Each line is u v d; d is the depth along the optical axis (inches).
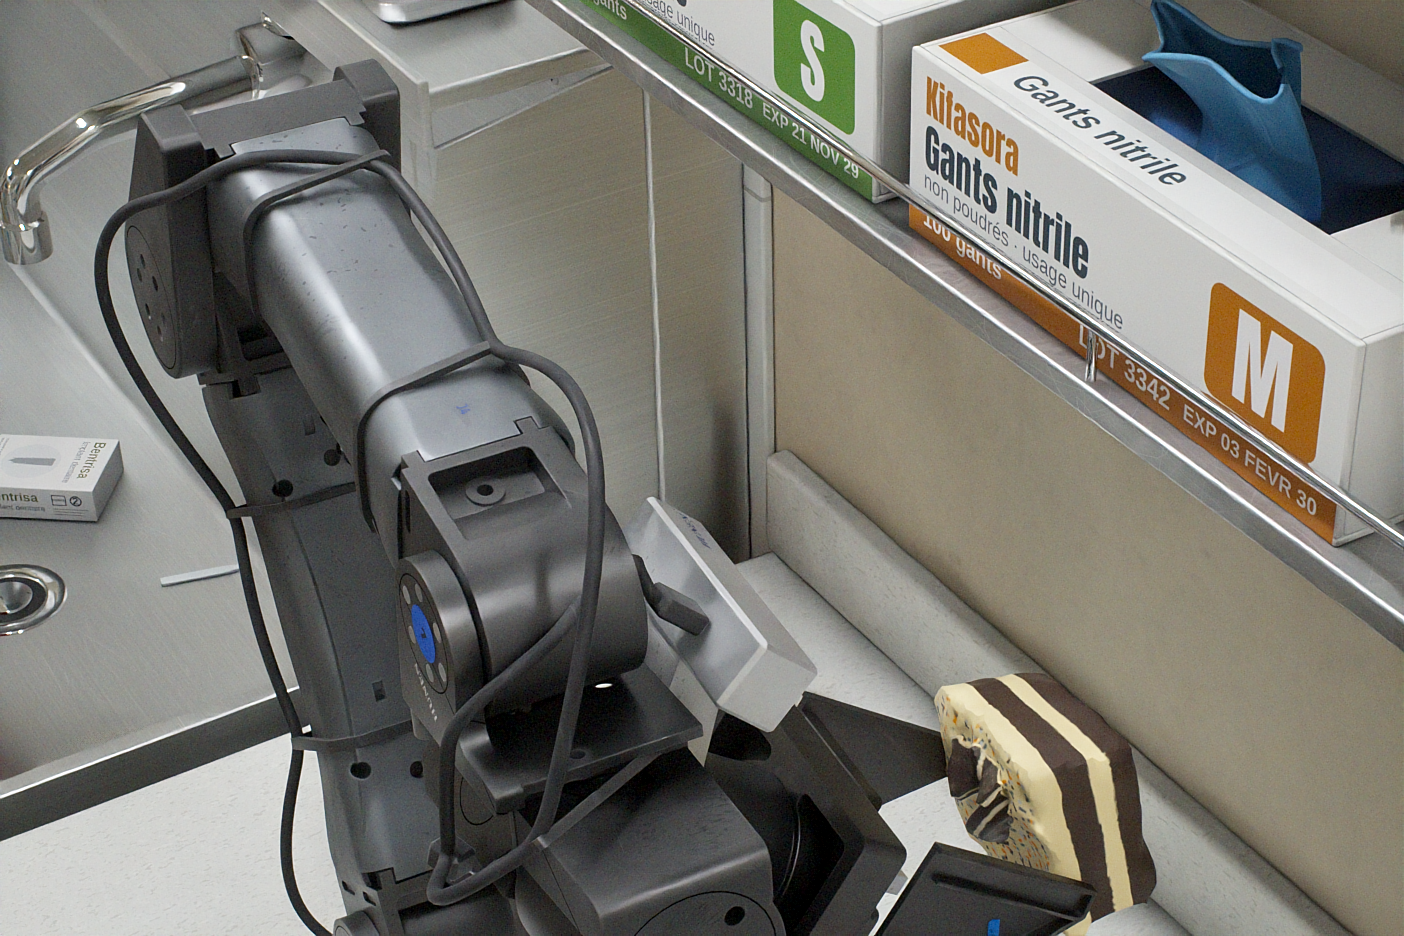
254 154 37.32
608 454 57.08
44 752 72.06
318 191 37.29
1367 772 44.29
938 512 53.58
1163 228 34.97
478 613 32.11
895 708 54.66
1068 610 50.58
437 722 33.57
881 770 39.62
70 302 88.99
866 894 35.48
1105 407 36.68
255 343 40.42
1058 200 36.88
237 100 61.09
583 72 55.24
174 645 75.63
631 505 58.07
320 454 40.62
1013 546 51.56
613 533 32.82
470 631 32.28
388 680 41.01
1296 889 46.74
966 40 39.09
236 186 37.36
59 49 84.74
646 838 32.30
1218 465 35.38
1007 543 51.71
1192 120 38.56
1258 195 35.25
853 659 55.96
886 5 40.09
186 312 39.50
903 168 41.12
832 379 55.60
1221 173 35.75
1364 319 32.72
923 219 40.11
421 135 51.18
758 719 33.53
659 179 54.44
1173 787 48.93
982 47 38.89
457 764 33.27
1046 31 39.29
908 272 39.96
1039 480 50.07
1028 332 38.12
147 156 38.39
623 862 31.94
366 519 35.40
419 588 32.66
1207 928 48.62
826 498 56.45
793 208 54.82
